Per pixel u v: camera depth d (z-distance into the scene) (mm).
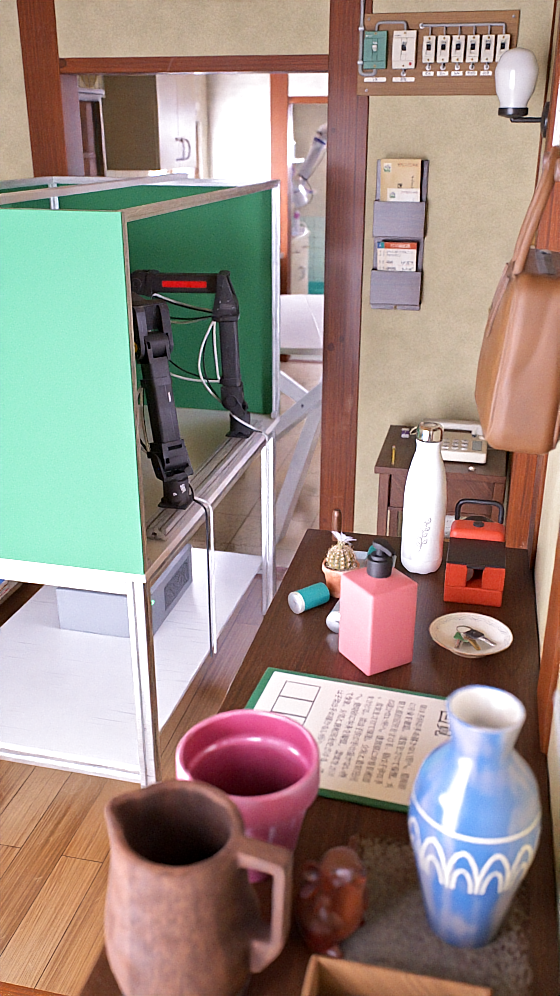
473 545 1450
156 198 2735
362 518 3256
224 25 2739
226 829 757
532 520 1562
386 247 2819
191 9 2742
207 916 697
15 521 1879
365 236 2882
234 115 6093
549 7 2536
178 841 790
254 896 766
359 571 1238
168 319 2039
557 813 937
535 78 2344
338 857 788
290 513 3835
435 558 1498
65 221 1608
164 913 687
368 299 2955
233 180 2641
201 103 5999
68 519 1846
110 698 2322
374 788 1014
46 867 2094
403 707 1156
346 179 2821
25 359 1731
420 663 1260
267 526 2705
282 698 1174
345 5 2639
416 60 2649
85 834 2192
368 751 1074
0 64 2930
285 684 1204
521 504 2562
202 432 2735
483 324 2904
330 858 791
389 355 3010
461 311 2904
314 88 5919
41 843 2164
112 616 2581
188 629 2644
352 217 2861
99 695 2334
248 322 2814
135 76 4366
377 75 2687
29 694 2337
